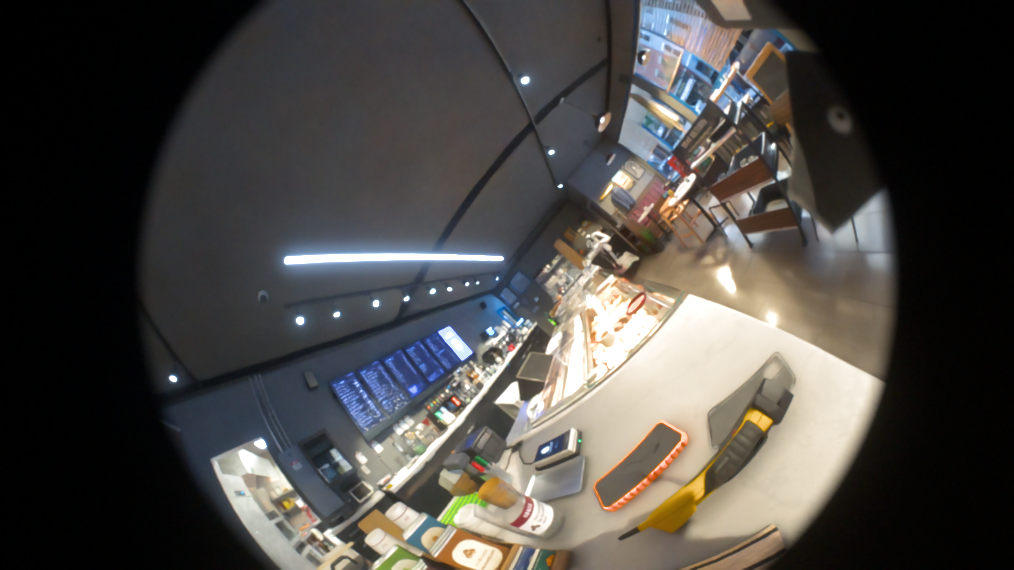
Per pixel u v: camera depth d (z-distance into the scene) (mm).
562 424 533
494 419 2283
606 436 335
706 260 1639
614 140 4183
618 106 2817
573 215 6537
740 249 1060
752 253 857
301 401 1057
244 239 363
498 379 3032
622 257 4326
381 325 2808
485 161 2170
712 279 1362
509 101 1587
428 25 383
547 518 164
